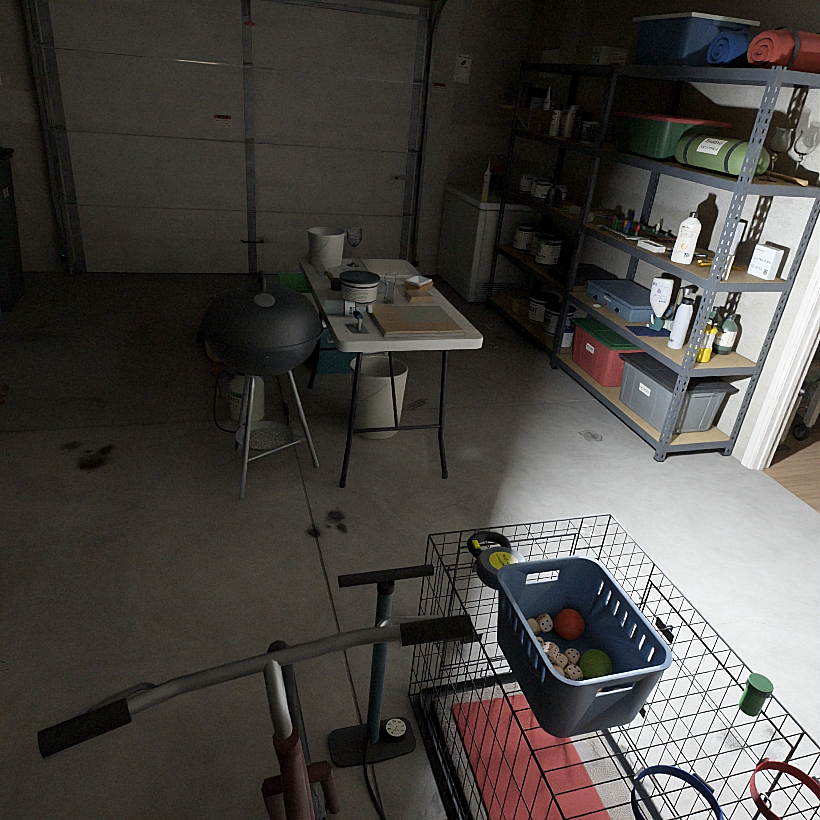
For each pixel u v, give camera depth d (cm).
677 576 257.1
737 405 345.4
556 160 510.7
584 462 329.9
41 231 509.5
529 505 291.6
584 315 483.7
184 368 386.0
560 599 141.6
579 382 405.7
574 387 412.6
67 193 497.6
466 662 197.3
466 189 559.0
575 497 300.7
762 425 329.2
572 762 175.5
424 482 300.5
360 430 284.6
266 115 511.2
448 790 169.4
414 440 334.3
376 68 517.7
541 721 118.9
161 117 491.9
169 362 391.5
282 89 506.0
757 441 332.8
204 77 487.7
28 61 458.0
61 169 489.4
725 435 349.1
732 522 294.0
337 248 335.3
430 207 587.8
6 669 191.8
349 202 560.4
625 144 358.9
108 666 196.1
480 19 527.1
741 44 281.2
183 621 214.2
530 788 168.0
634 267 419.3
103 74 469.4
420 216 589.0
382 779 172.4
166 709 185.0
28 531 246.4
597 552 266.0
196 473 290.4
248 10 470.3
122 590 224.0
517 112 474.8
